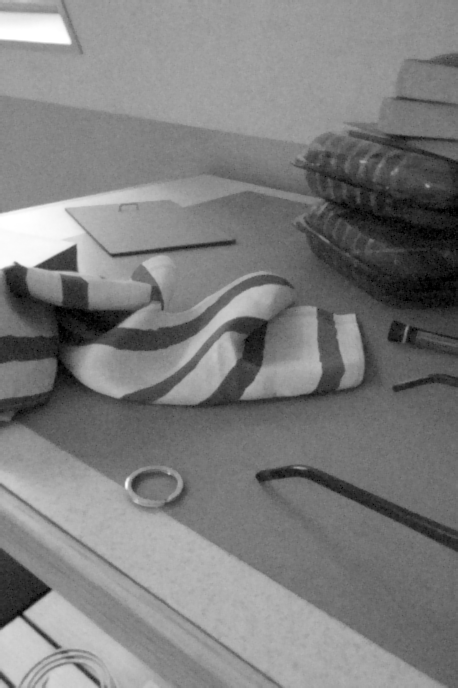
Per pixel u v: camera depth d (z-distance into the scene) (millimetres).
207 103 971
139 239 670
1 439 344
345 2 722
